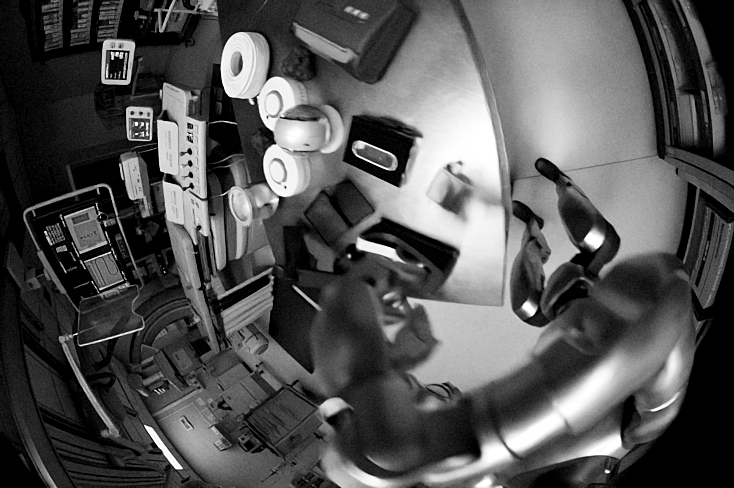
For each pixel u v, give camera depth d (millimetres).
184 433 3222
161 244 4079
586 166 703
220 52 2154
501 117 921
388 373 123
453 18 271
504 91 875
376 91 387
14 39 765
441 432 82
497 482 112
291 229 560
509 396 73
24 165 2052
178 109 1189
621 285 65
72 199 3175
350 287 173
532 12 652
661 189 412
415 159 377
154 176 3328
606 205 657
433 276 343
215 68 1469
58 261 1408
